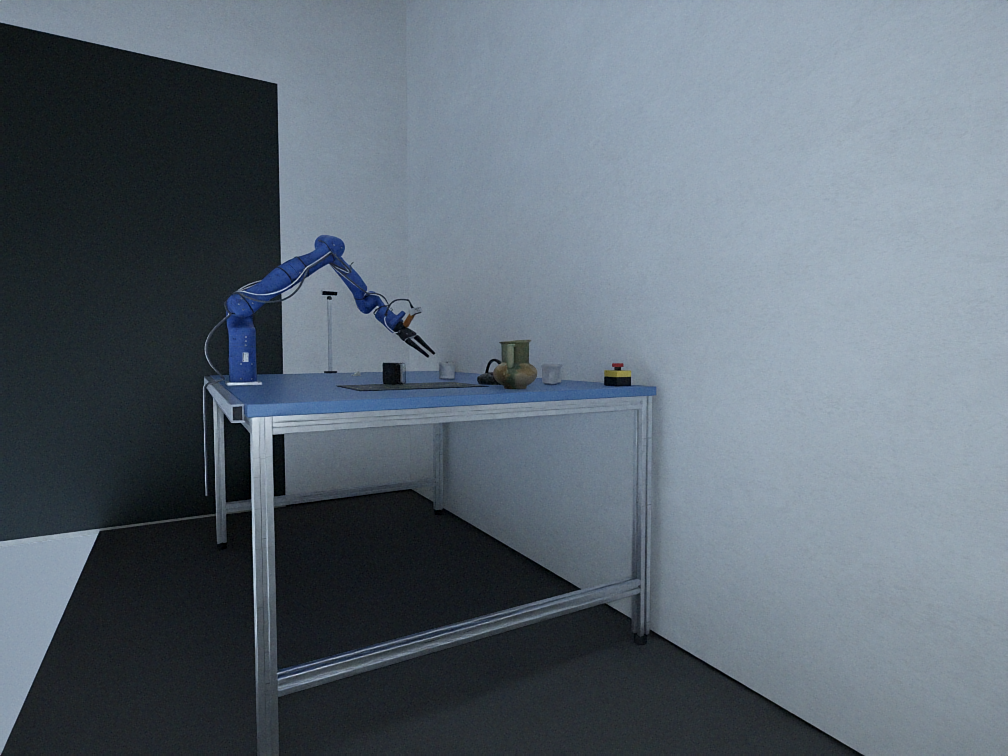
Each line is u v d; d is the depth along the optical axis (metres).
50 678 1.774
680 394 1.902
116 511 3.274
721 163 1.737
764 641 1.649
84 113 3.125
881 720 1.376
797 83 1.520
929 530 1.277
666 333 1.950
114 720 1.571
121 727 1.542
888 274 1.337
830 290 1.457
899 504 1.329
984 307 1.180
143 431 3.324
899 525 1.330
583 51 2.303
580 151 2.336
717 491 1.780
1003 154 1.147
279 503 3.062
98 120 3.157
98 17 3.137
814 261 1.492
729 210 1.716
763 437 1.635
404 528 3.273
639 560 1.954
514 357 1.803
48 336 3.086
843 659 1.452
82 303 3.155
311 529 3.257
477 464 3.221
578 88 2.337
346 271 2.353
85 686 1.731
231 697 1.675
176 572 2.625
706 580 1.827
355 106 3.863
